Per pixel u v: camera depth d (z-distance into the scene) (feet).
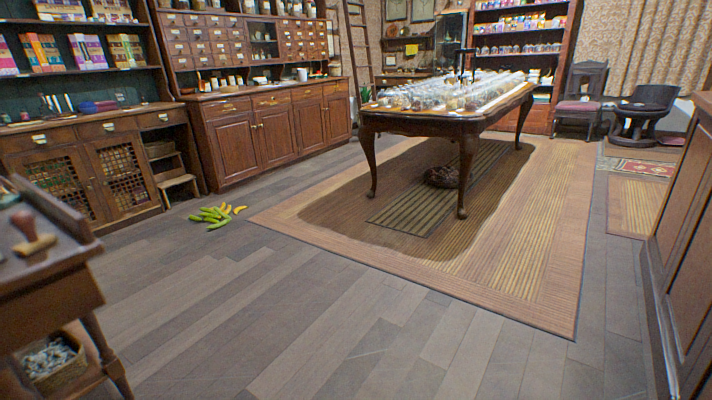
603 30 12.907
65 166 7.237
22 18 7.075
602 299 5.236
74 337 3.789
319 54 13.591
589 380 4.006
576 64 13.557
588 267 5.988
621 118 12.510
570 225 7.347
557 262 6.146
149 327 5.207
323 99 12.900
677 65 12.060
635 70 12.760
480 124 7.335
